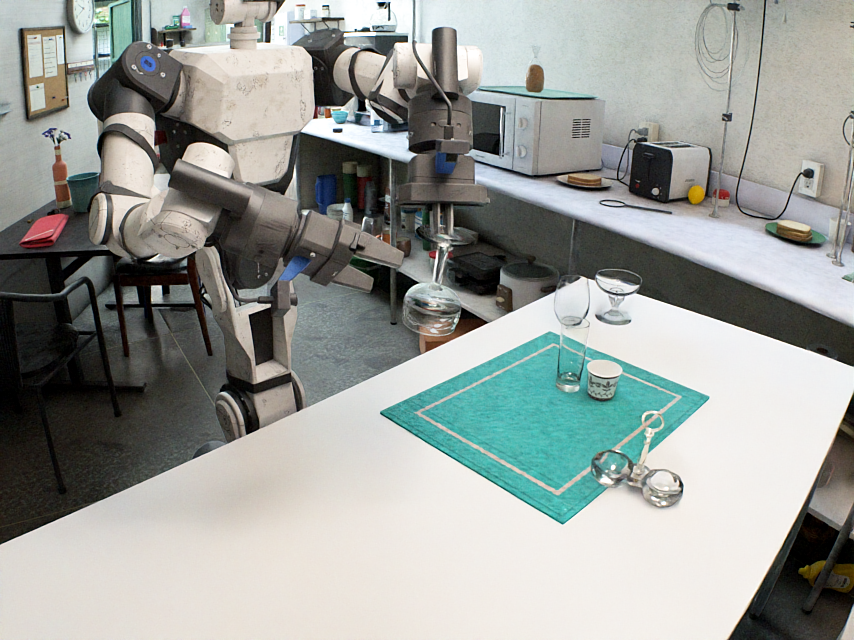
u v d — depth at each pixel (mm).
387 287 3854
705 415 1117
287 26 4906
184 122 1108
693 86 2255
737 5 1737
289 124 1182
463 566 797
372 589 759
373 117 3447
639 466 915
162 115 1180
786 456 990
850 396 1161
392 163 3038
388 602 740
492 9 3096
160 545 806
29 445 2288
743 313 2304
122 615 686
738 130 2140
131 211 870
